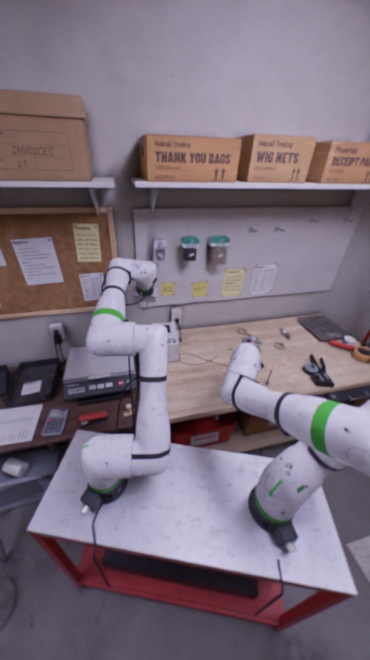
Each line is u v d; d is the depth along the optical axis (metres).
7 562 1.374
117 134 1.098
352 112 1.266
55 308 1.467
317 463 0.793
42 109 0.791
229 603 1.170
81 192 1.187
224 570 0.769
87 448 0.805
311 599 0.893
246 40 1.026
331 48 1.104
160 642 1.160
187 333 1.735
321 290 1.871
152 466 0.798
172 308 1.662
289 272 1.710
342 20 1.060
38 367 1.618
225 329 1.788
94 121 1.056
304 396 0.634
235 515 0.868
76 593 1.283
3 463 1.389
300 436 0.590
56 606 1.244
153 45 0.972
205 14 0.958
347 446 0.490
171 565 1.203
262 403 0.713
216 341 1.667
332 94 1.202
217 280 1.612
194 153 0.978
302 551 0.792
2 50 0.893
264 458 1.039
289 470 0.762
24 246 1.245
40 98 0.777
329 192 1.475
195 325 1.801
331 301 1.986
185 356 1.531
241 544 0.803
